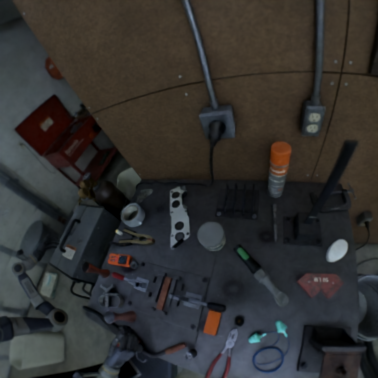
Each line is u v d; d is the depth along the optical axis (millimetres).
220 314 453
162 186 875
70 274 736
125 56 423
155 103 561
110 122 685
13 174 1590
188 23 318
